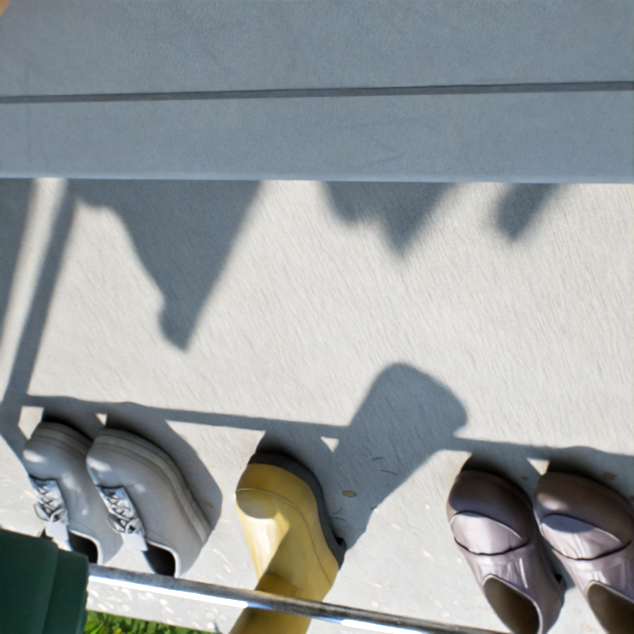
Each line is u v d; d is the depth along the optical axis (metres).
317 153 0.437
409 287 1.701
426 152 0.420
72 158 0.483
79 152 0.479
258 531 2.050
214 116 0.442
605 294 1.586
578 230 1.534
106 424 2.183
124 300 1.937
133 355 2.023
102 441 2.150
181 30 0.422
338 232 1.679
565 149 0.399
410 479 1.981
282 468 2.029
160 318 1.935
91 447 2.160
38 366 2.139
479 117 0.403
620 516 1.816
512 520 1.881
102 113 0.461
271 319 1.845
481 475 1.876
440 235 1.619
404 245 1.653
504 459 1.868
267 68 0.420
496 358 1.732
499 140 0.406
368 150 0.428
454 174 0.422
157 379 2.043
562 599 2.002
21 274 1.986
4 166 0.500
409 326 1.751
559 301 1.621
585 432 1.767
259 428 2.033
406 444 1.926
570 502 1.798
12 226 1.915
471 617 2.179
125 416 2.146
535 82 0.386
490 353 1.730
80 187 1.802
